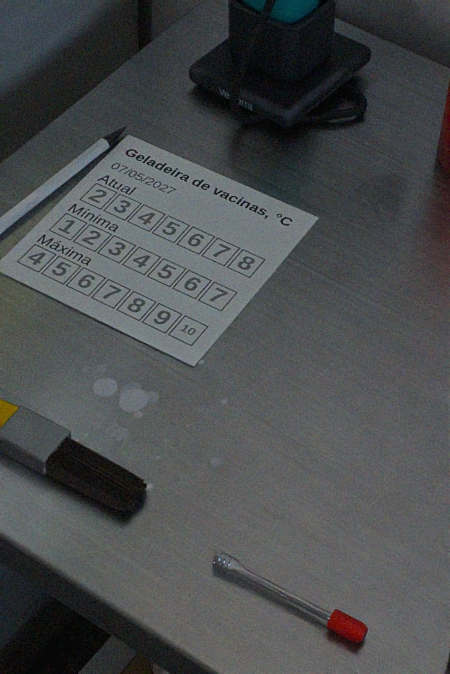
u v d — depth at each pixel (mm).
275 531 875
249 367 954
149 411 929
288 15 1068
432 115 1114
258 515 882
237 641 828
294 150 1085
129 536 870
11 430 898
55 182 1046
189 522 877
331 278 1005
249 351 962
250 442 916
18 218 1027
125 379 944
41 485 891
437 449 916
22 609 1694
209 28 1173
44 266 1003
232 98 1078
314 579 855
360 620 839
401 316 985
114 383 942
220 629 832
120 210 1039
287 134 1096
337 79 1108
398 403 939
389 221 1042
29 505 881
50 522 874
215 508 884
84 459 889
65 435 897
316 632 833
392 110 1117
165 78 1133
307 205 1049
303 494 892
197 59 1148
